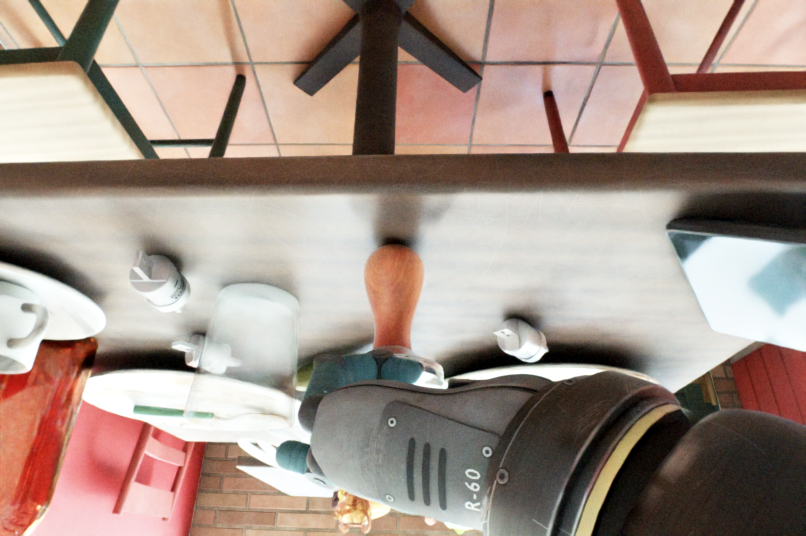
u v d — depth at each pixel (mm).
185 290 347
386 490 156
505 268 341
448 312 406
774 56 1033
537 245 315
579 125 1223
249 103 1190
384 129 762
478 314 408
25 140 655
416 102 1175
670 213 281
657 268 335
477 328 433
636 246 312
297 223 300
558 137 1059
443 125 1237
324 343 474
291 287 374
